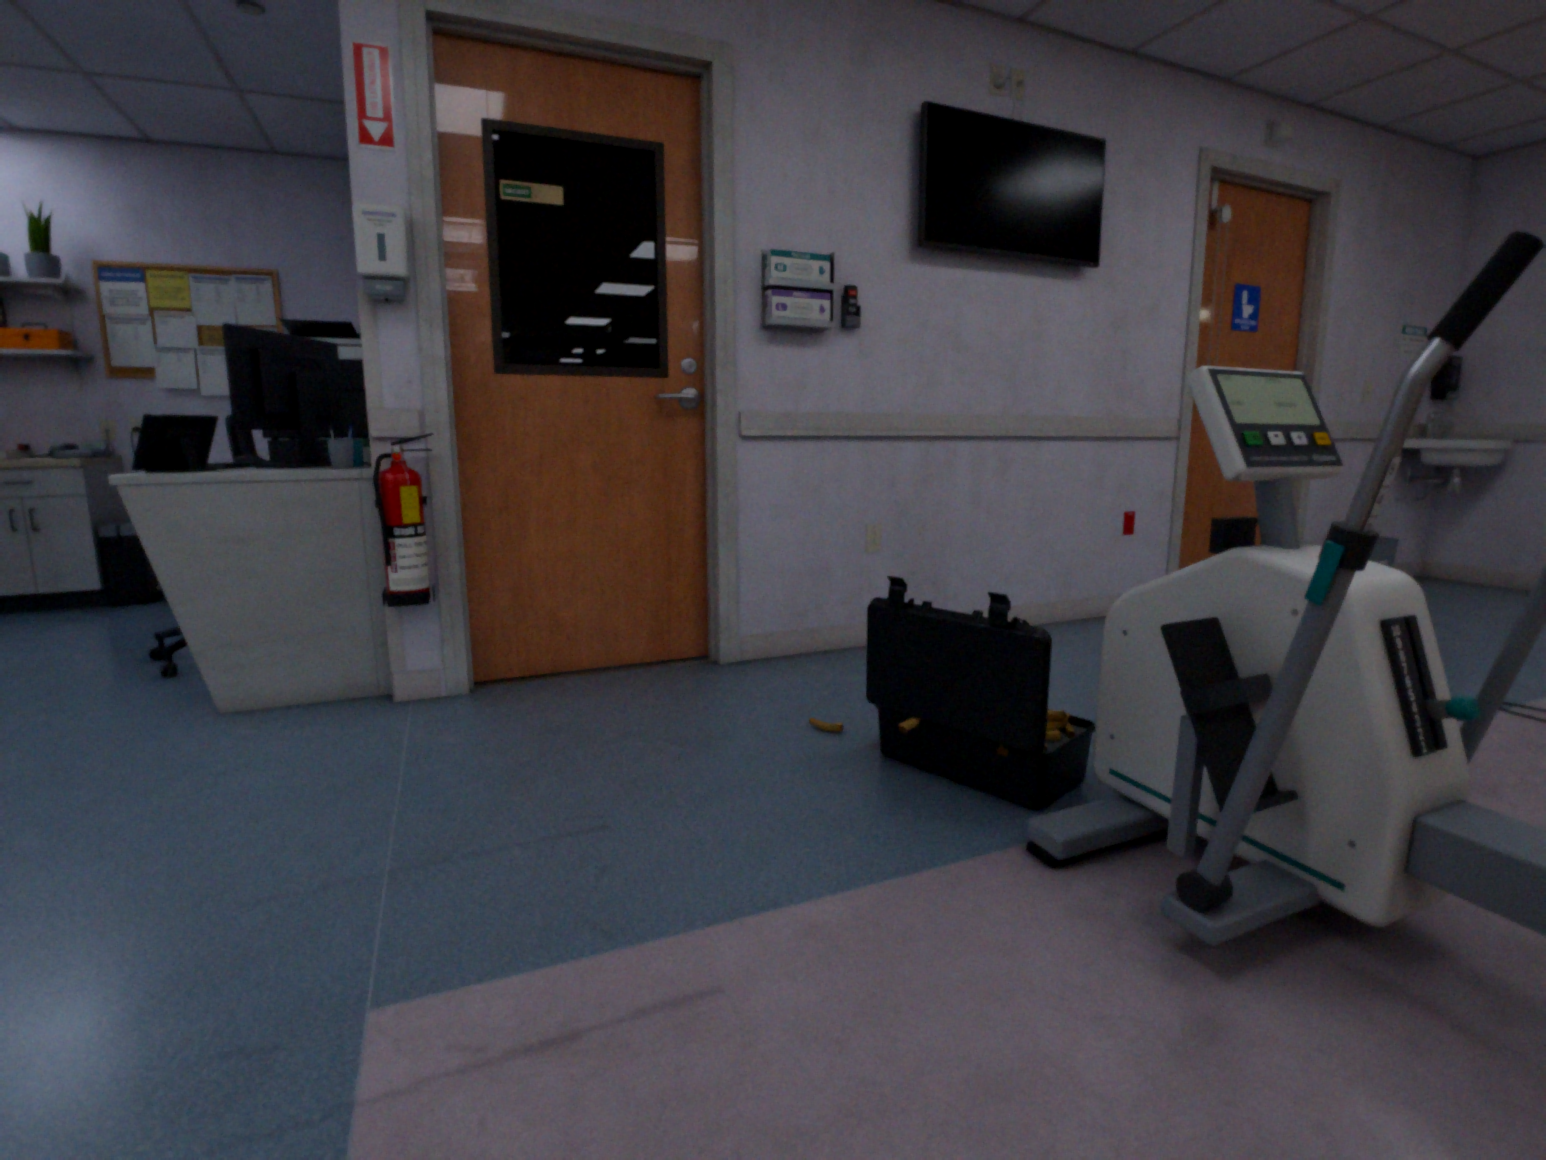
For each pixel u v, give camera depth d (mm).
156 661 2903
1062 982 1177
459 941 1278
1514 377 4164
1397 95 3492
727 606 2851
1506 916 1039
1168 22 2922
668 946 1270
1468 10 2759
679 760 2015
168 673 2752
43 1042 1036
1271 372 1416
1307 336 3952
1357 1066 999
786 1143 905
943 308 3019
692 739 2157
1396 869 1154
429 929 1309
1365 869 1180
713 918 1345
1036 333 3214
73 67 3160
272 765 1972
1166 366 3535
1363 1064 1002
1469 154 4188
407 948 1259
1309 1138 895
